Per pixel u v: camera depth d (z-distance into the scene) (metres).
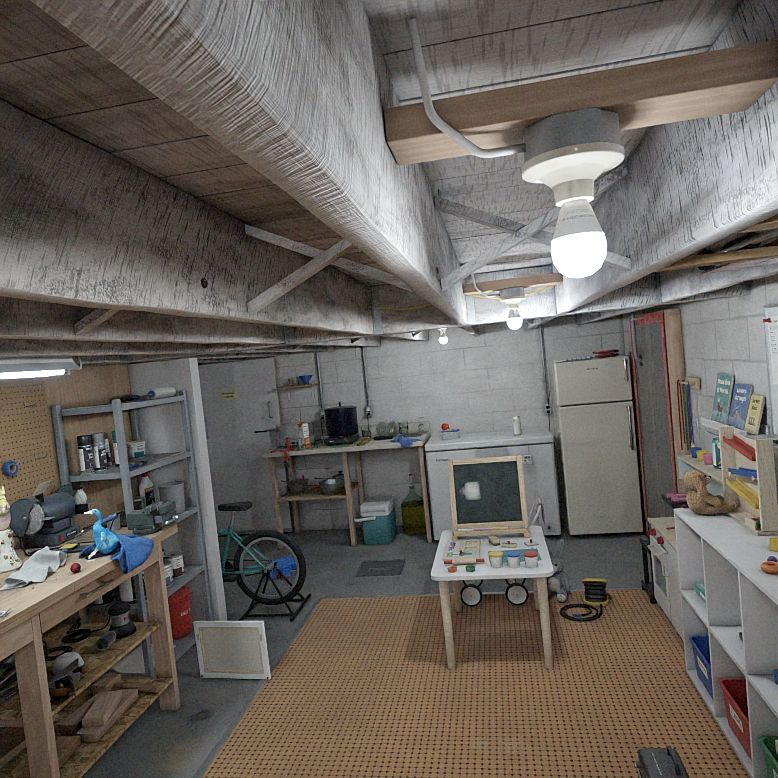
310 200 0.470
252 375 5.883
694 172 0.883
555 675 2.911
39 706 2.130
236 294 1.371
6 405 2.766
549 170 0.670
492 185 1.359
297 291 1.817
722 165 0.779
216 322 2.297
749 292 2.697
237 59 0.260
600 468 4.799
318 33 0.408
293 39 0.342
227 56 0.254
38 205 0.778
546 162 0.655
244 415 5.925
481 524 3.593
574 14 0.681
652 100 0.636
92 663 2.558
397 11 0.640
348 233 0.600
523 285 2.503
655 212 1.087
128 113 0.818
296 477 5.942
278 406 5.872
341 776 2.352
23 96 0.741
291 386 5.716
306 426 5.356
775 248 1.219
